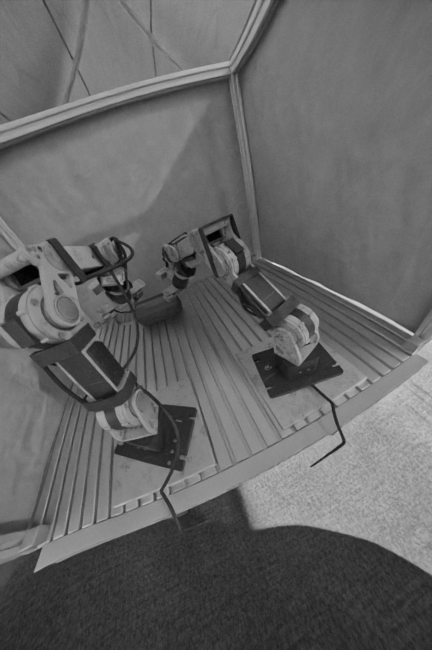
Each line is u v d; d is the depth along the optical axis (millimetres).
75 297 221
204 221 774
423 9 209
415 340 344
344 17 261
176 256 465
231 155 650
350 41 264
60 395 532
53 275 194
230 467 306
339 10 263
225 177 695
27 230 566
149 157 575
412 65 222
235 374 452
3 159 446
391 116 256
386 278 402
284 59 361
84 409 495
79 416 480
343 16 262
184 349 574
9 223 534
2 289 185
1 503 277
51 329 183
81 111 429
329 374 359
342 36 269
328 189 438
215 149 624
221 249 322
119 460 349
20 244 563
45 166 489
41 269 182
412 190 280
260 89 455
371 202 353
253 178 706
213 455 320
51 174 506
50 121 419
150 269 820
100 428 434
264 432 333
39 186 513
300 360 322
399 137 260
